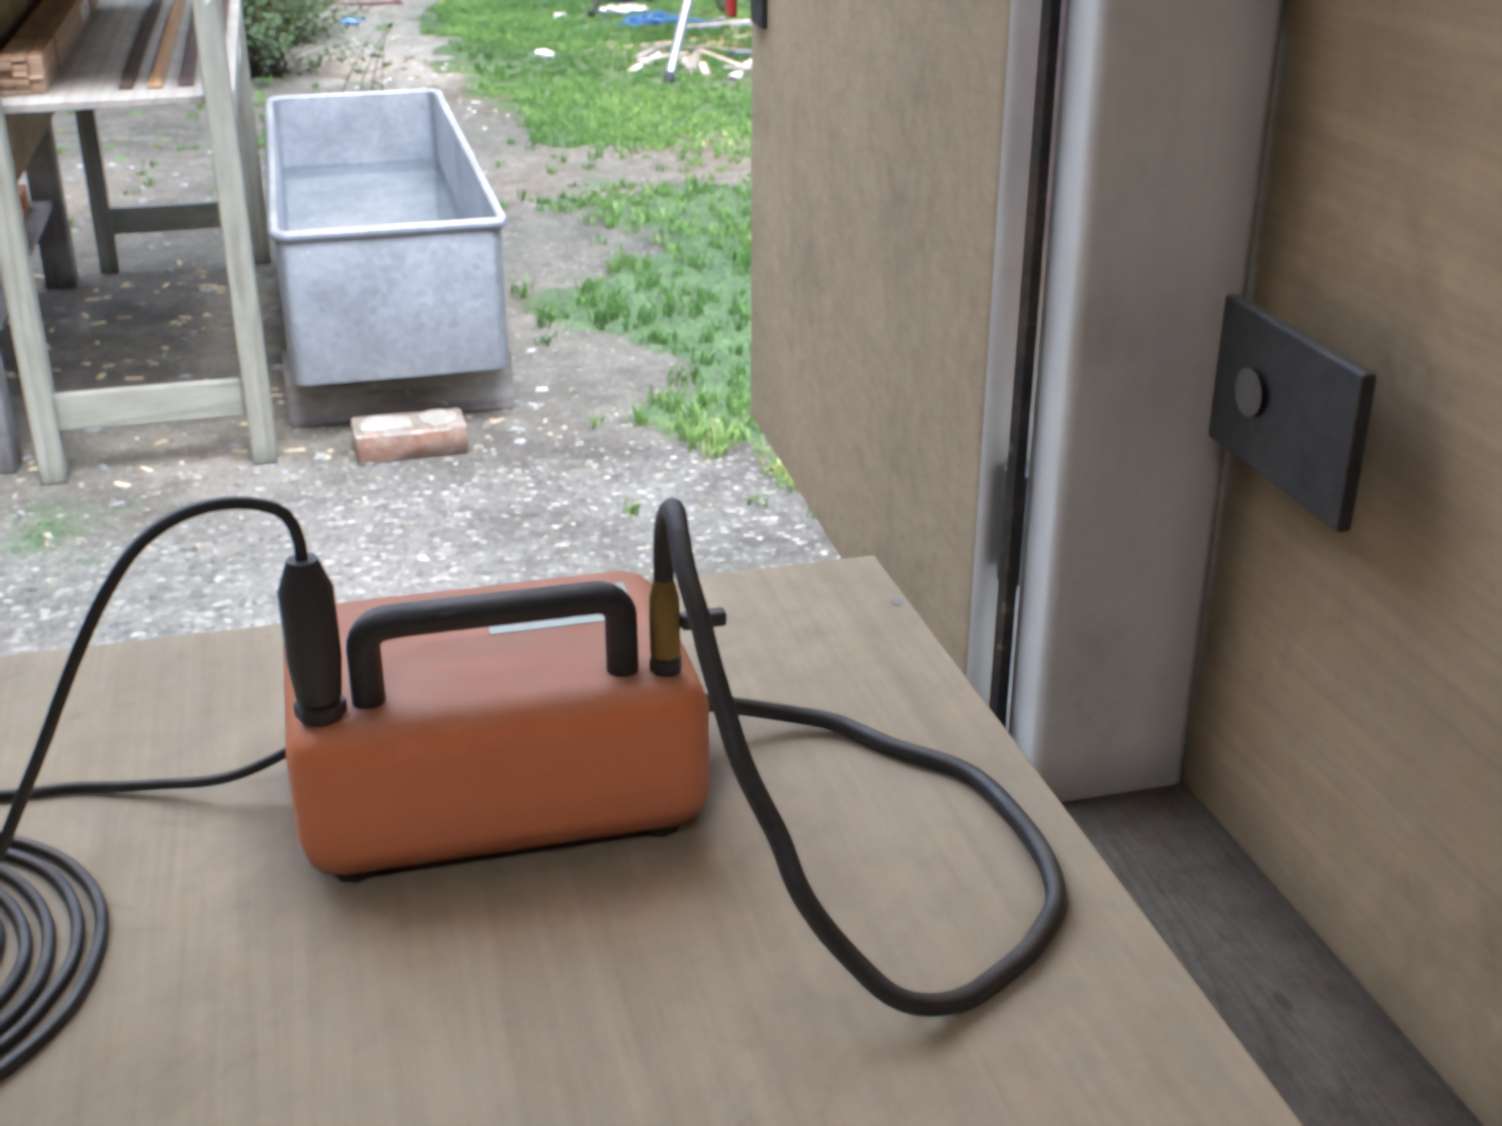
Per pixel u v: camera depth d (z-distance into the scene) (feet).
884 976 2.333
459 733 2.560
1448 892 3.336
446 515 10.140
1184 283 3.718
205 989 2.438
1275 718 3.904
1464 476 3.159
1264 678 3.934
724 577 3.629
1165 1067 2.300
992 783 2.863
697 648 2.372
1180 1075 2.286
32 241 12.777
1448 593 3.246
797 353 5.953
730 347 12.786
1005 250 3.972
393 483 10.569
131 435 11.281
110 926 2.565
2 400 10.482
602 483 10.575
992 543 4.304
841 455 5.501
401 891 2.646
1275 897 3.910
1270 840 3.978
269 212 10.866
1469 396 3.117
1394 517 3.387
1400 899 3.495
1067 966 2.489
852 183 5.077
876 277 4.927
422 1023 2.376
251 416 10.675
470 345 11.044
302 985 2.446
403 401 11.499
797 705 3.154
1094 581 3.997
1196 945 3.755
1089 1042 2.344
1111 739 4.215
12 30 11.141
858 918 2.589
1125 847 4.085
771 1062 2.308
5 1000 2.400
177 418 10.602
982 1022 2.380
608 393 11.997
